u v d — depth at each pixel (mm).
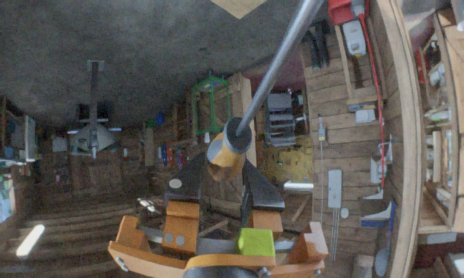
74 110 3047
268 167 5229
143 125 5866
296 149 4413
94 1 913
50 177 4088
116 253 93
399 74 512
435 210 907
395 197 699
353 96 1089
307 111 3699
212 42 1910
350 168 1524
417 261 672
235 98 2874
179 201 113
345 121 1550
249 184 131
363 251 1329
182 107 4278
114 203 5256
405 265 447
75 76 1826
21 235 1829
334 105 1646
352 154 1500
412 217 460
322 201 1822
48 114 2678
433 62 737
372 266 1208
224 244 105
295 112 4502
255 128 5677
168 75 2640
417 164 445
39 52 1030
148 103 3886
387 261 656
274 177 5003
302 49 1894
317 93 1809
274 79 52
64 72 1613
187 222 108
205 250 101
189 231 104
